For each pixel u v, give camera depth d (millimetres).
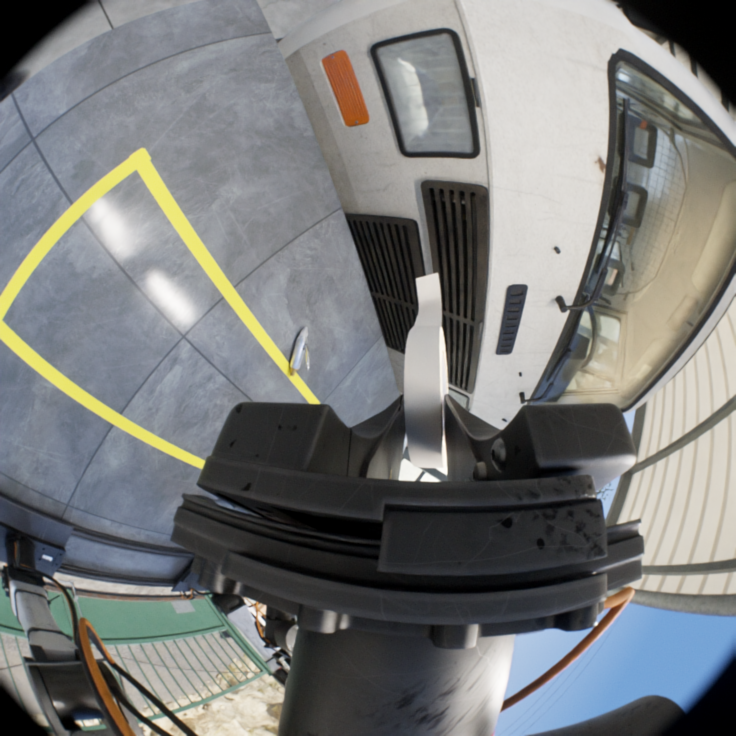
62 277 171
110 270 223
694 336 420
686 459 863
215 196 284
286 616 336
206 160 242
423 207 532
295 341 537
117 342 270
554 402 1251
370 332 722
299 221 409
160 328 316
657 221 883
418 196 513
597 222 355
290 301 481
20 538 129
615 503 1569
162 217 245
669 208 647
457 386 1076
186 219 272
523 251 491
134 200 203
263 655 402
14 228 83
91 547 289
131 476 349
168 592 1415
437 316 178
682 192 425
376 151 459
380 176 518
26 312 141
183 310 334
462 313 728
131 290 259
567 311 596
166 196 233
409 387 129
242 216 332
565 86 151
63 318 192
